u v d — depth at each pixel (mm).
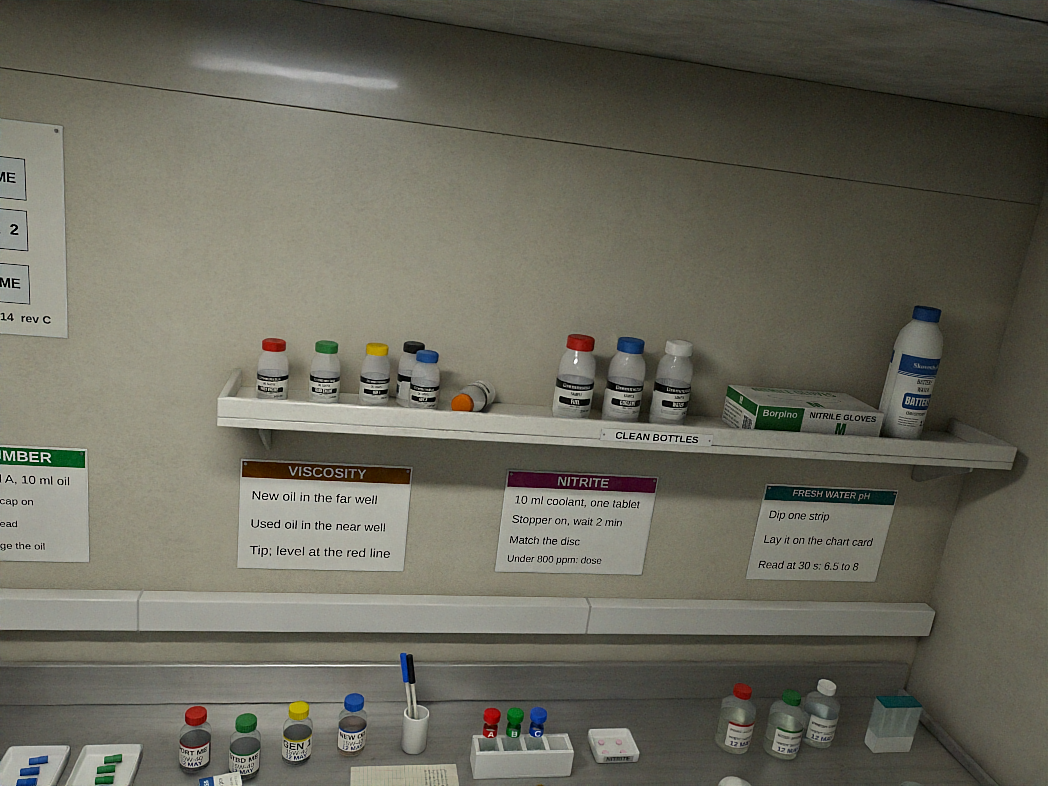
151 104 1240
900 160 1479
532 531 1551
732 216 1452
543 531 1555
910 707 1596
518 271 1411
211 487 1421
